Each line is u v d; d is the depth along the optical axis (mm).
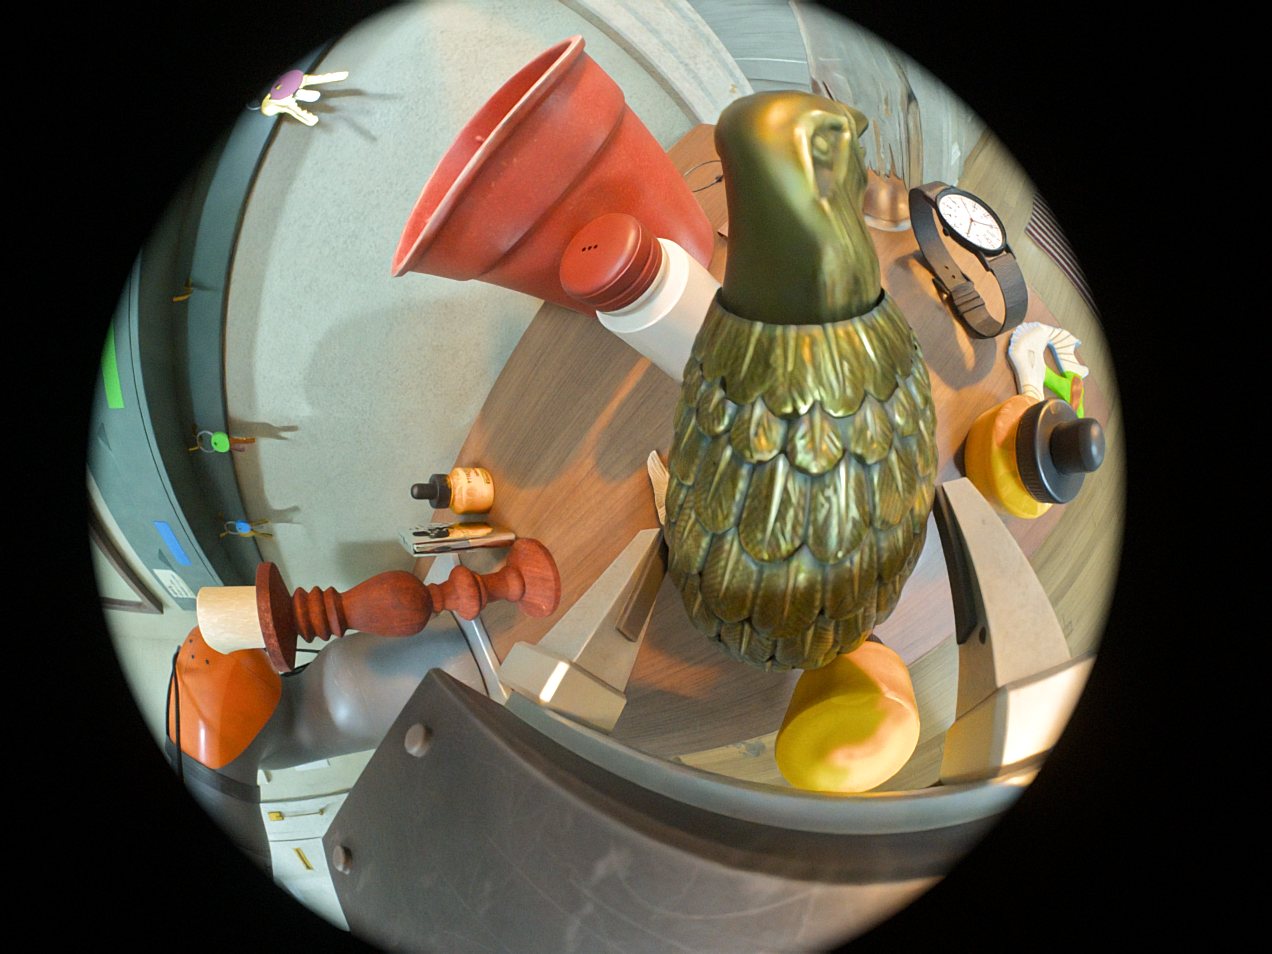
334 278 167
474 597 213
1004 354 59
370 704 242
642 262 88
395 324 241
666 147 201
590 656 64
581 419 246
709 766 899
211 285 71
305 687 229
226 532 201
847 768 50
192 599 200
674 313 106
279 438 231
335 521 378
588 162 80
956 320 78
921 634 93
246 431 191
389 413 315
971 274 62
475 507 316
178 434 101
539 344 285
